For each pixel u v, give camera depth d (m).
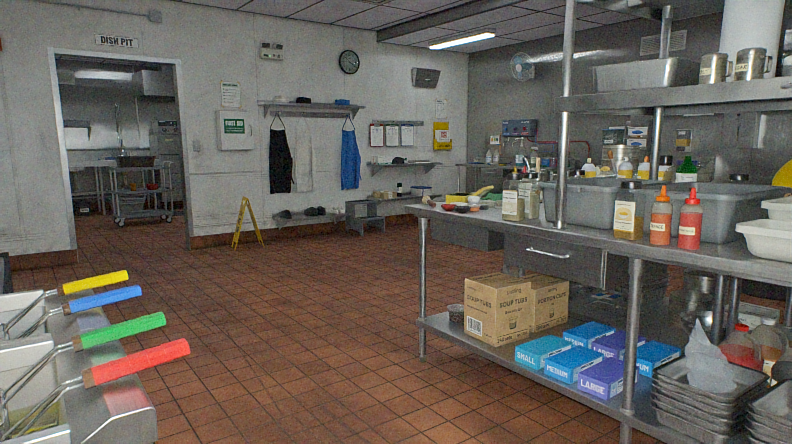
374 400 2.570
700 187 2.223
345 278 4.824
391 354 3.115
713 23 5.404
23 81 5.046
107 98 9.386
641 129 6.029
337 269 5.160
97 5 5.308
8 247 5.143
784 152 5.022
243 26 6.161
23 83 5.048
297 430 2.312
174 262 5.495
